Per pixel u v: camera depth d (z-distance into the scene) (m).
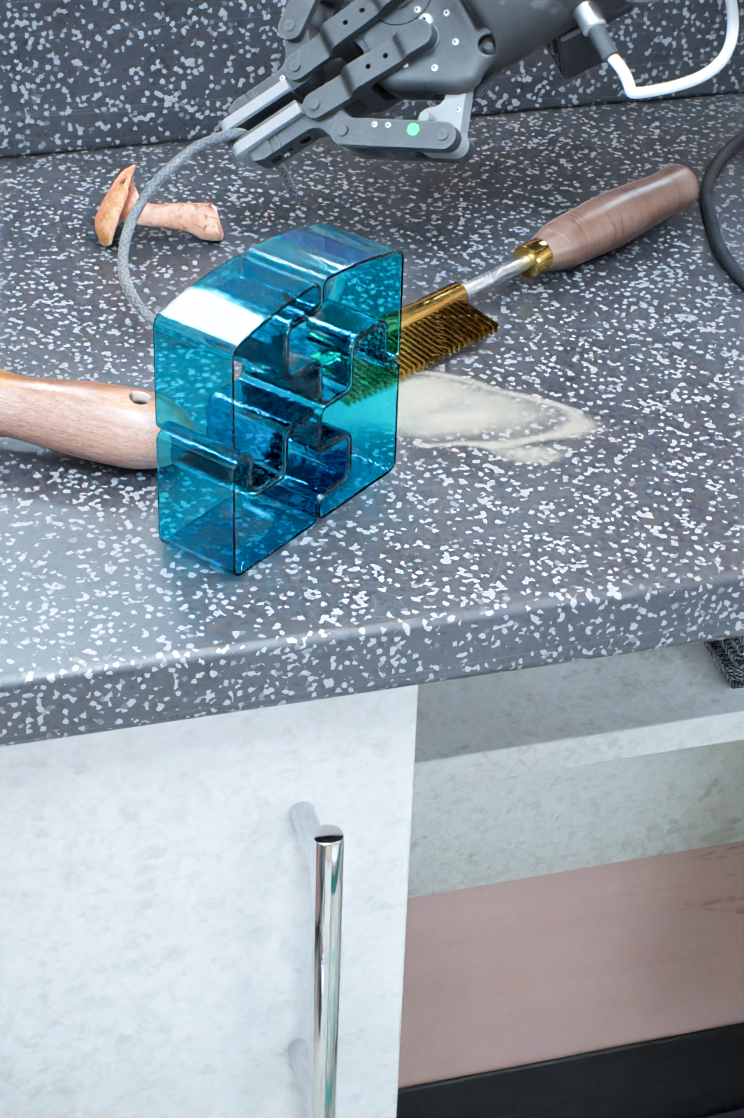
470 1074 1.621
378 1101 0.971
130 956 0.885
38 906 0.858
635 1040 1.649
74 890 0.858
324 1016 0.870
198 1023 0.916
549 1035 1.621
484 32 0.973
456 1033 1.593
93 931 0.872
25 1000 0.883
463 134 0.983
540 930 1.558
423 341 0.962
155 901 0.872
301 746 0.849
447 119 0.983
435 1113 1.628
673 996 1.634
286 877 0.884
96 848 0.850
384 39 0.991
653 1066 1.665
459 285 0.986
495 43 0.968
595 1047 1.641
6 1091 0.907
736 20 0.983
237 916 0.889
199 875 0.871
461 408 0.929
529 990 1.588
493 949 1.556
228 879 0.876
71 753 0.821
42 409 0.870
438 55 0.980
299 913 0.897
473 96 0.989
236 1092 0.944
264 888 0.884
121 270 0.975
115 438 0.867
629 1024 1.638
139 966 0.889
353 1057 0.952
